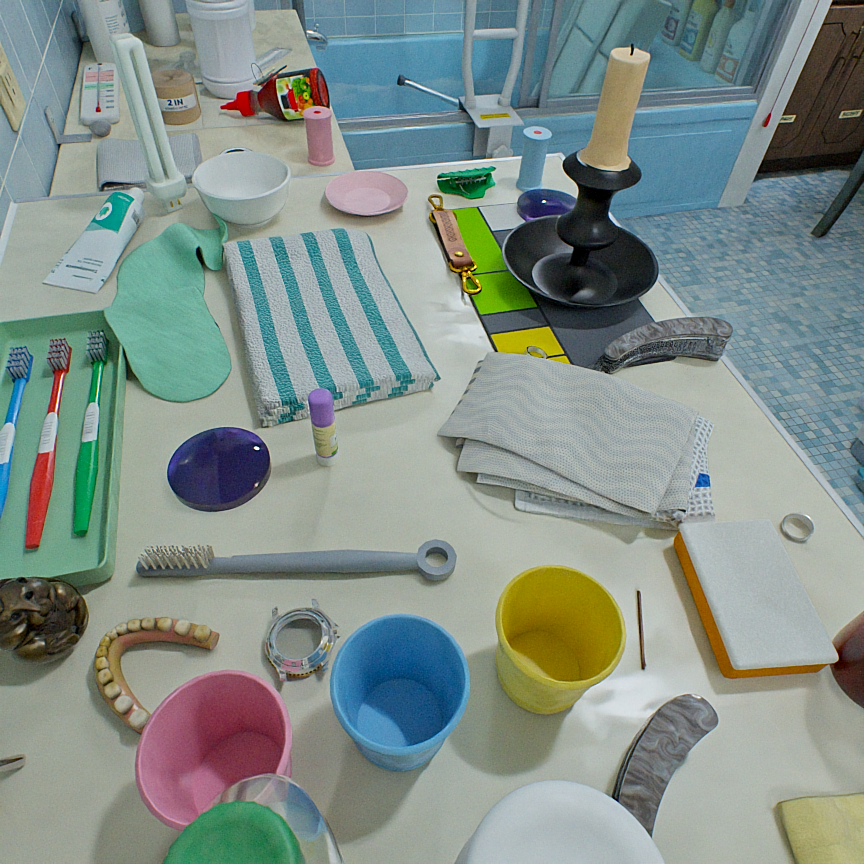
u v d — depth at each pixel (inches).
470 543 16.92
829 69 88.54
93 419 18.46
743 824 12.96
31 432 18.49
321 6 89.22
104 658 13.84
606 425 18.13
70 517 16.72
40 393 19.49
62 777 12.94
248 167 26.77
